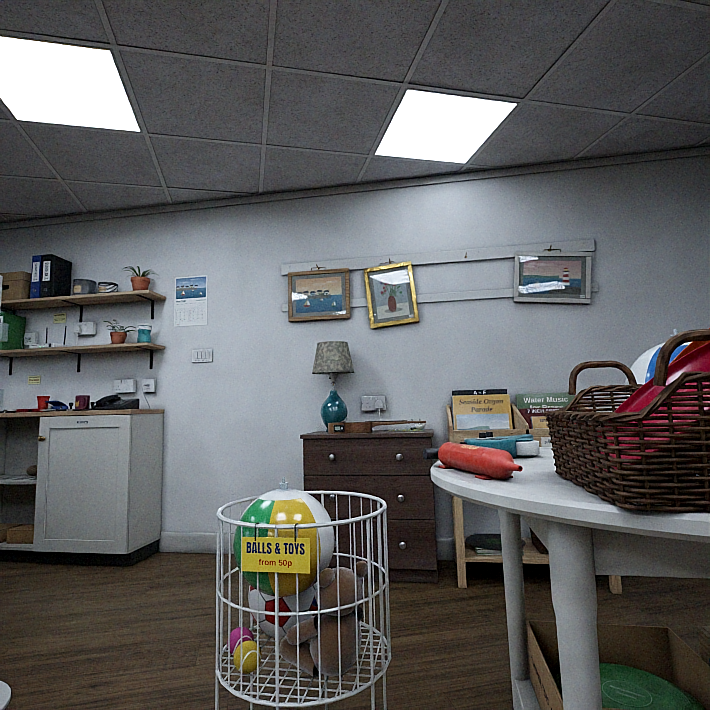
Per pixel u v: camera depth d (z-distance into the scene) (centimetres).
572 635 58.5
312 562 103.3
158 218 327.8
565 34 186.0
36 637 186.1
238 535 106.4
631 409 75.0
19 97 213.8
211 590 230.9
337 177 294.7
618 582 214.7
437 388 280.9
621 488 50.1
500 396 264.1
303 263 303.3
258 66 198.4
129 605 215.2
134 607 212.8
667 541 58.9
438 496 273.7
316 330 298.3
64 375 326.7
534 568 250.5
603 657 104.9
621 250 271.5
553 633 107.2
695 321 260.4
